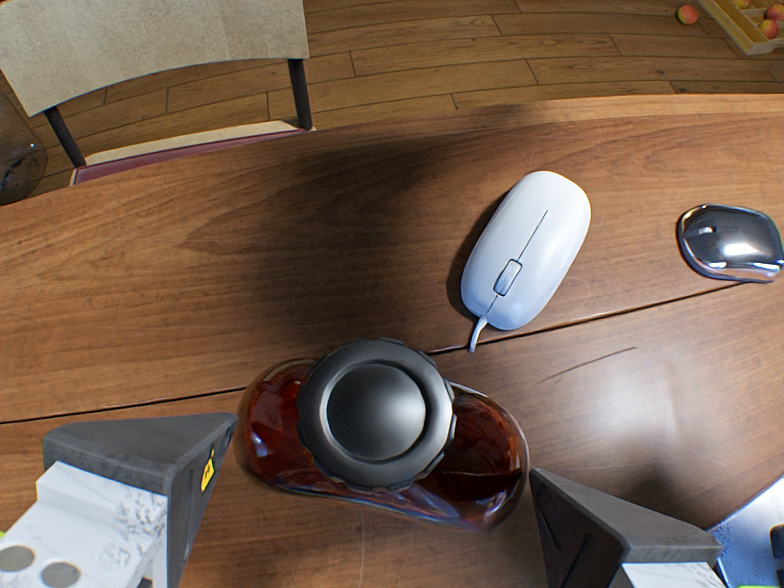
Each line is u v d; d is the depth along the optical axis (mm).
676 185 384
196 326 337
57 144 1353
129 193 380
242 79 1426
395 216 369
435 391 105
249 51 634
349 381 106
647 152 396
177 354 329
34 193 1283
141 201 377
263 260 356
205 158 392
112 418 311
